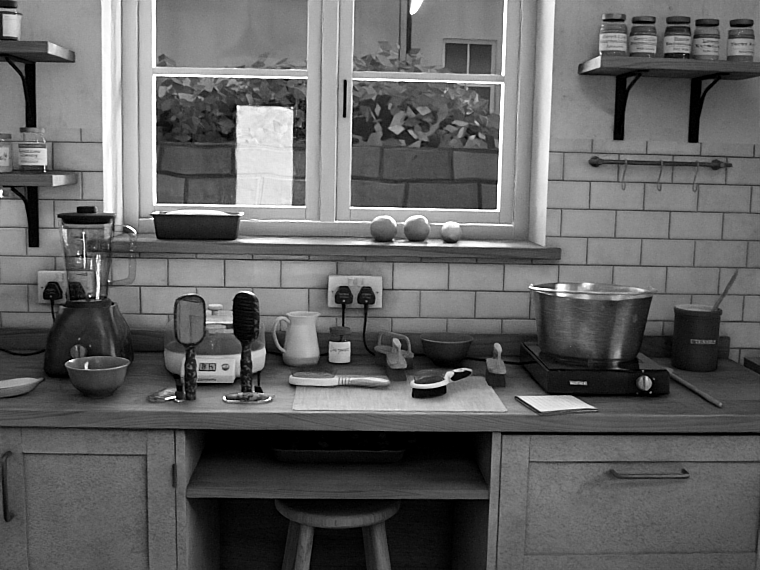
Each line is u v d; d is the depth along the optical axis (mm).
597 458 2051
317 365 2227
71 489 2016
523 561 2078
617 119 2544
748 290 2633
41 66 2465
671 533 2091
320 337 2579
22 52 2227
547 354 2308
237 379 2270
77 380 2036
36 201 2506
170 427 1980
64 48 2362
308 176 2771
